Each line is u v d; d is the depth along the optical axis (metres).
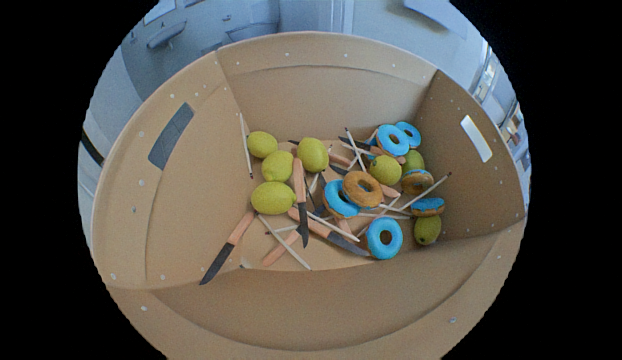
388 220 0.253
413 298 0.075
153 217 0.092
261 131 0.351
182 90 0.131
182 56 0.771
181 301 0.064
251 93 0.290
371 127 0.378
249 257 0.261
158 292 0.052
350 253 0.262
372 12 0.228
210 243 0.182
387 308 0.078
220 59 0.204
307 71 0.256
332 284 0.170
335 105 0.327
